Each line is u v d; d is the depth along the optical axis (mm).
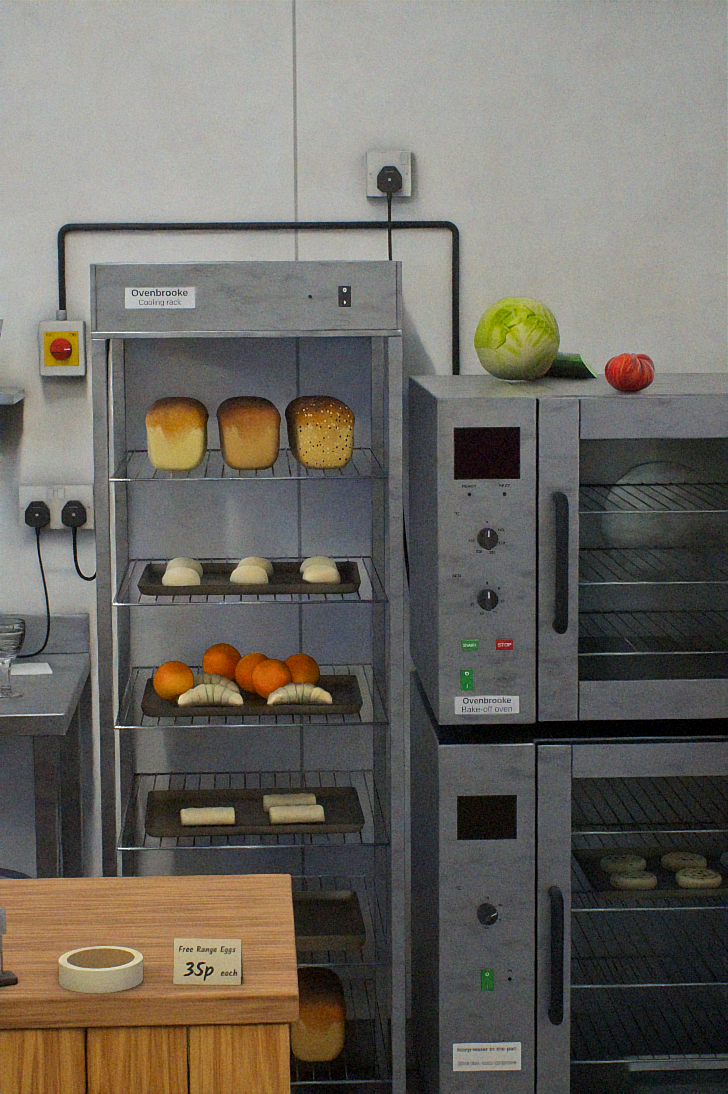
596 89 4688
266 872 4857
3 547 4748
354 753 4834
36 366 4706
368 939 4884
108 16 4627
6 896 2962
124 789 4745
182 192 4676
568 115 4692
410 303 4724
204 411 4206
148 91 4649
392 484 4104
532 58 4675
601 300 4741
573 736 4104
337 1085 4827
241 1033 2582
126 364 4714
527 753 4052
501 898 4082
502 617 4015
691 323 4755
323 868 4861
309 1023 4306
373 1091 4791
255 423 4156
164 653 4790
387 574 4791
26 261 4679
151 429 4154
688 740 4083
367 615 4799
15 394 4527
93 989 2572
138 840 4836
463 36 4663
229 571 4454
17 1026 2559
